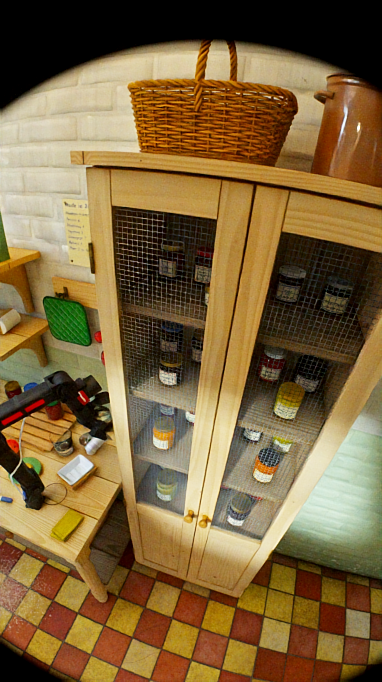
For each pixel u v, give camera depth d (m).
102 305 0.613
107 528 1.552
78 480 1.054
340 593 1.543
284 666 1.240
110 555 1.441
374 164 0.418
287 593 1.536
